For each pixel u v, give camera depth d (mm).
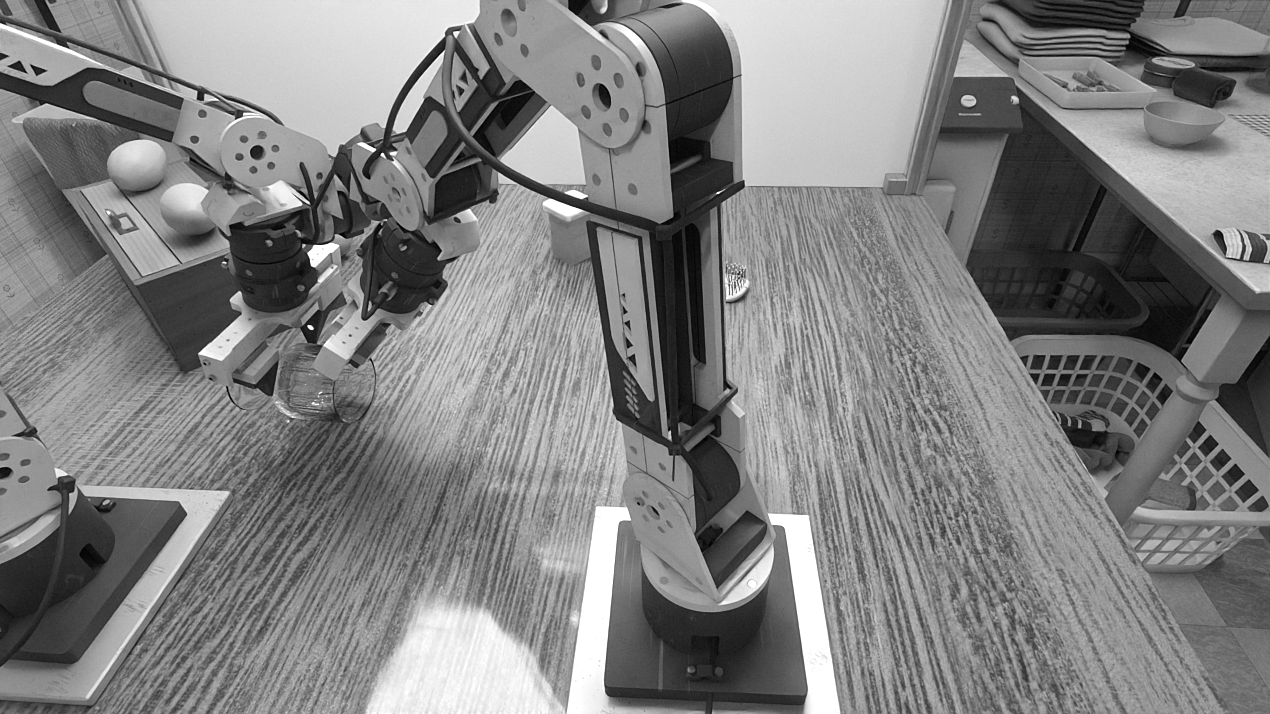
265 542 601
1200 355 956
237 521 620
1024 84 1445
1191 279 1919
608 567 560
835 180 1135
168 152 1480
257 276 586
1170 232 971
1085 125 1253
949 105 1213
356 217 615
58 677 498
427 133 411
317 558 587
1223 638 1381
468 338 831
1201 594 1459
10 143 1568
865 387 744
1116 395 1810
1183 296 2111
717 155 335
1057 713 473
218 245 778
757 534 460
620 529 572
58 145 1474
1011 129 1191
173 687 501
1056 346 1764
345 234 637
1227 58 1459
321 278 678
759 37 1005
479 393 751
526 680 499
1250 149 1150
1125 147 1169
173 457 685
